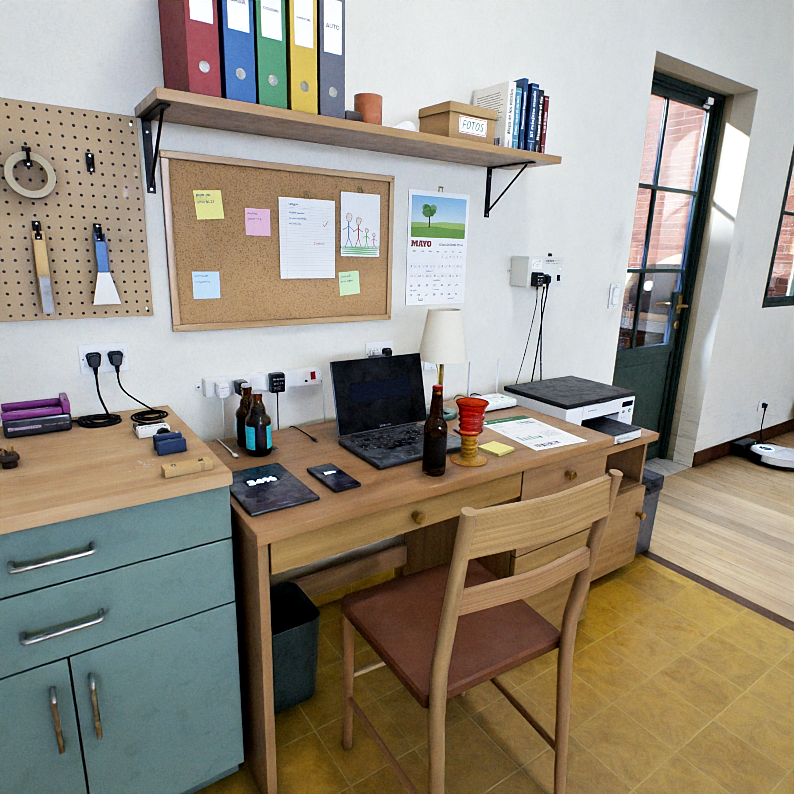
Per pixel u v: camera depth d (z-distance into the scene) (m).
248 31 1.288
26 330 1.380
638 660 1.859
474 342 2.247
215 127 1.497
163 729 1.219
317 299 1.794
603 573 2.228
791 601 2.203
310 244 1.734
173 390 1.616
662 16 2.436
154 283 1.522
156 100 1.225
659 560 2.470
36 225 1.285
